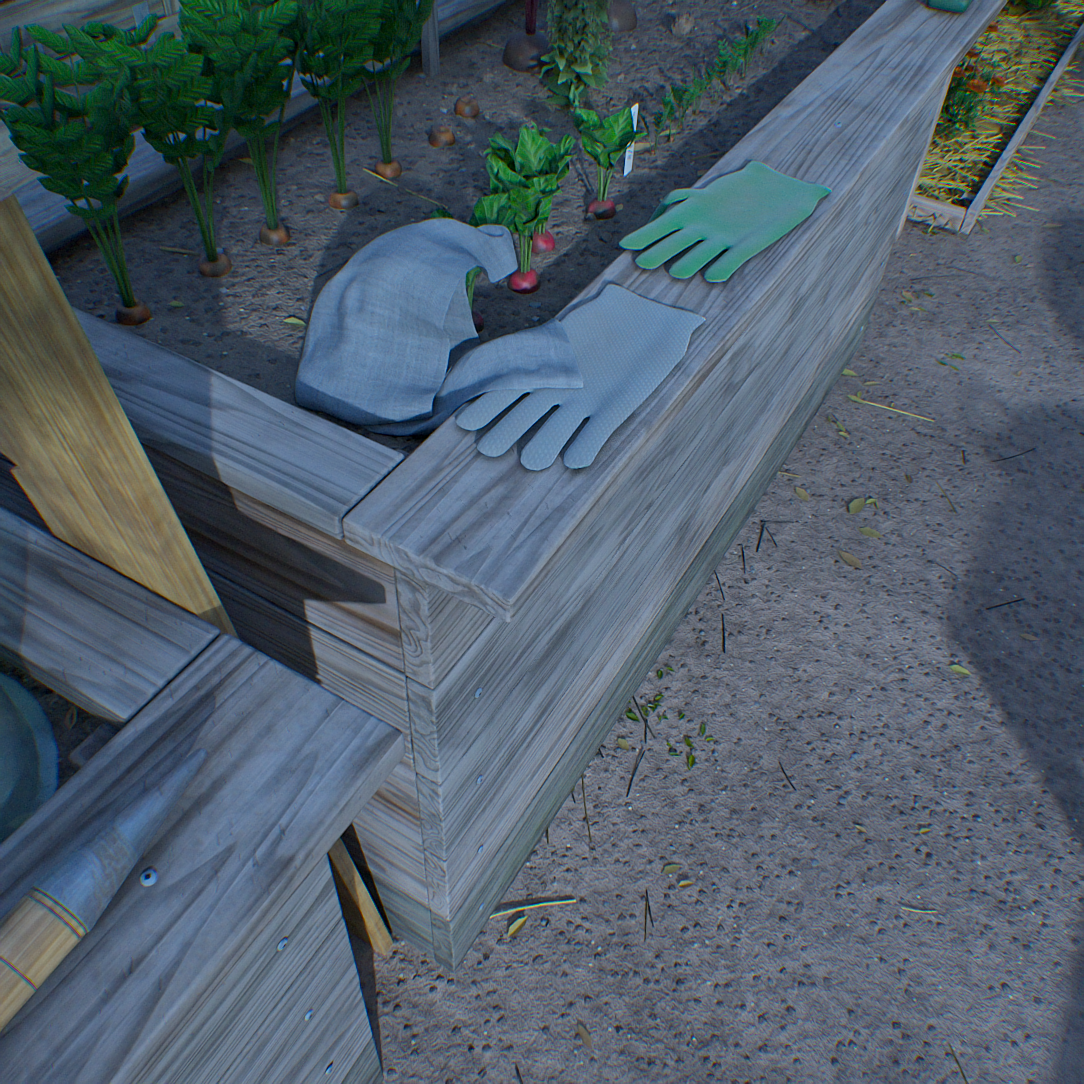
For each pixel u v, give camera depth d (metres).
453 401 0.757
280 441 0.698
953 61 1.216
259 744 0.533
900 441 1.838
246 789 0.515
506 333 0.874
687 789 1.334
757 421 1.432
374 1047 1.002
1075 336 2.084
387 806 0.951
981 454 1.821
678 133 1.164
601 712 1.293
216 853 0.491
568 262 0.958
